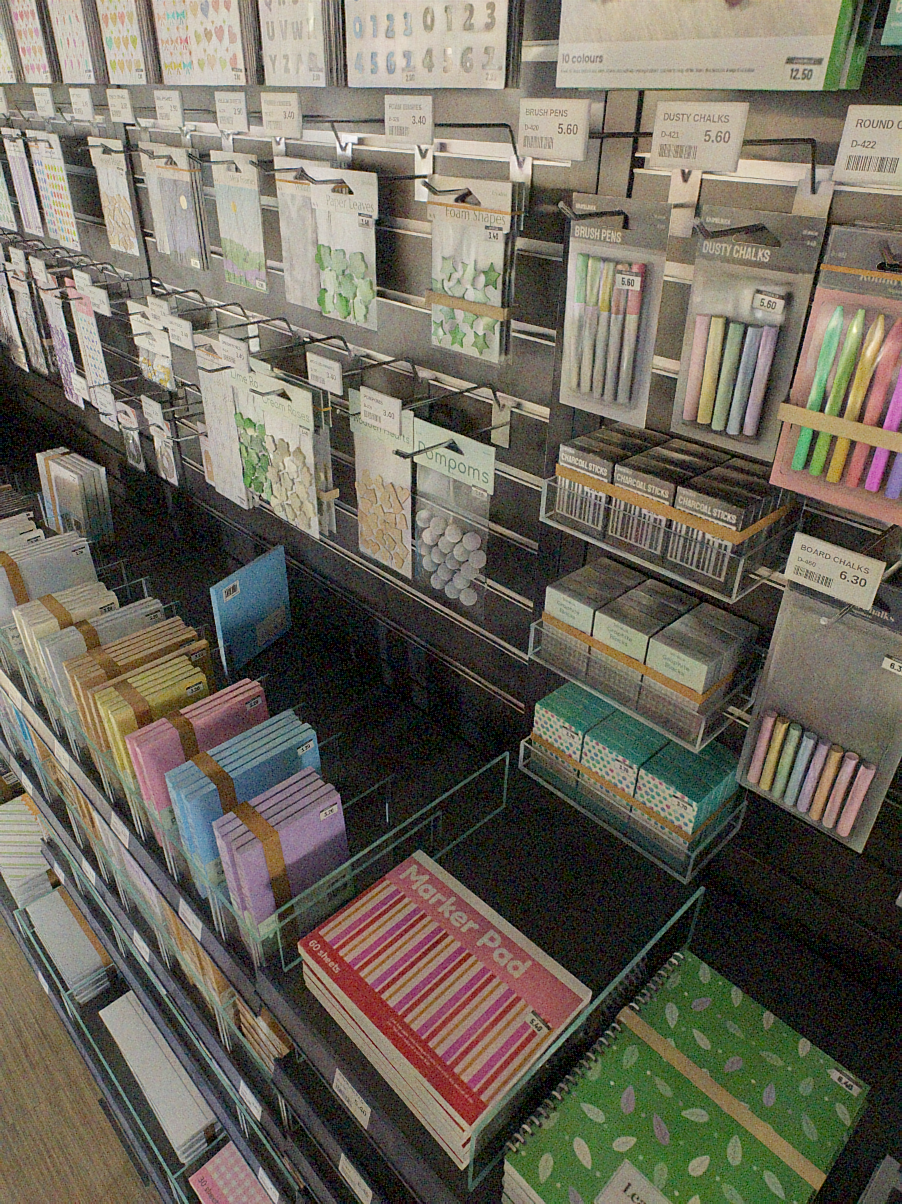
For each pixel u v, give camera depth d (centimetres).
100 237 138.0
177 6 90.0
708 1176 56.6
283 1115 96.8
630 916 82.0
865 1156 63.6
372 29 70.9
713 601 73.5
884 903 71.7
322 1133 79.5
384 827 97.7
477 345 73.6
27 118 141.7
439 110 76.1
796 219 50.2
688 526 61.4
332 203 76.1
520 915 81.8
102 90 119.0
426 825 98.1
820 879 75.9
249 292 110.7
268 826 76.5
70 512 153.7
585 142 48.5
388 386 96.2
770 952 78.8
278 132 68.5
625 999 74.4
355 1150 77.6
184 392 135.4
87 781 103.4
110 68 102.6
